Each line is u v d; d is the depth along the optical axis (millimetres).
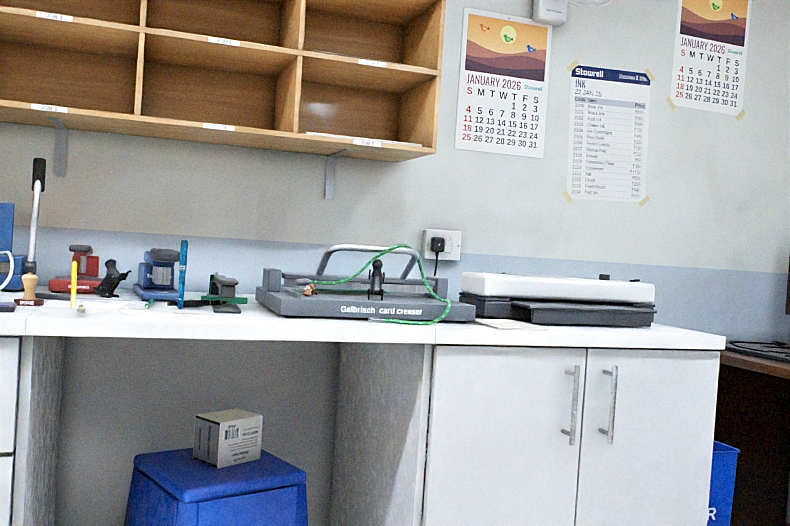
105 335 1299
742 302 2624
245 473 1617
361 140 1844
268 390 2085
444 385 1523
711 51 2534
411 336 1482
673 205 2513
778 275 2671
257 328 1384
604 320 1755
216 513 1523
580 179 2391
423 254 2214
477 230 2285
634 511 1686
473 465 1552
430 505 1524
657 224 2495
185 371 2010
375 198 2176
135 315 1391
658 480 1704
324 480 2148
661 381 1695
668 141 2496
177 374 2004
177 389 2006
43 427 1532
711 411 1744
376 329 1458
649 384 1685
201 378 2025
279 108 1990
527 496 1596
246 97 2037
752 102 2601
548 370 1599
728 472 2093
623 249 2457
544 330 1591
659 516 1709
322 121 2108
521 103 2312
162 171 1983
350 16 2110
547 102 2343
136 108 1678
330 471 2152
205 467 1640
